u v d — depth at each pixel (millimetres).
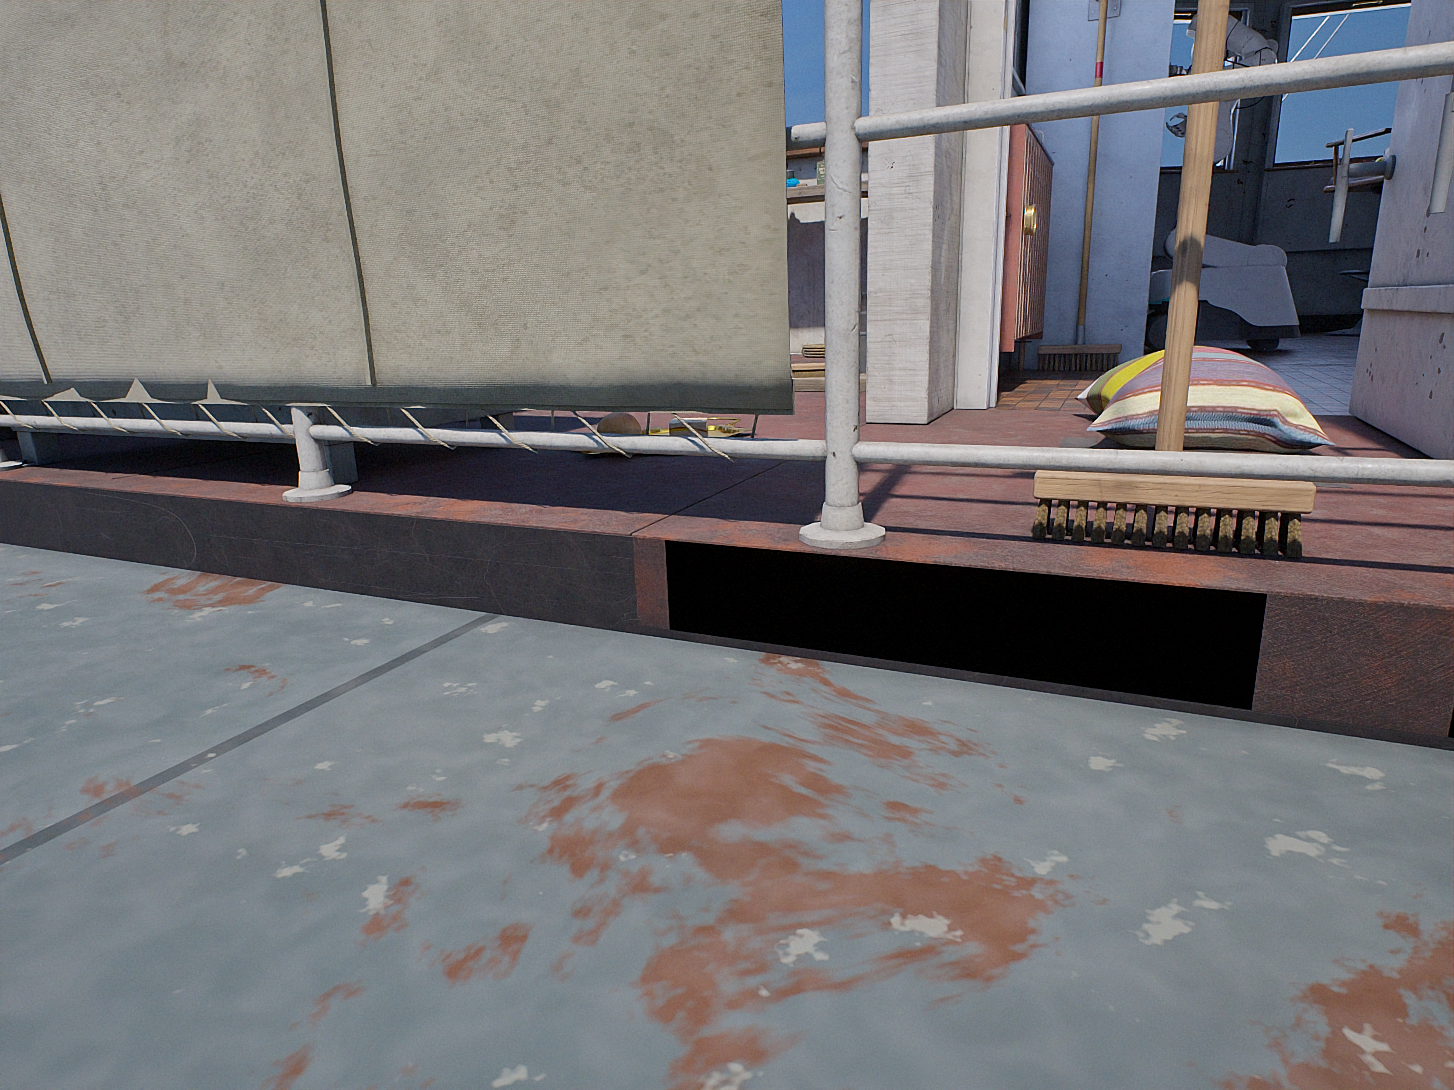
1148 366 1685
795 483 1308
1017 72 3121
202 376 1353
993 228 2025
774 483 1314
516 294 1065
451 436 1185
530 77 972
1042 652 867
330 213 1154
